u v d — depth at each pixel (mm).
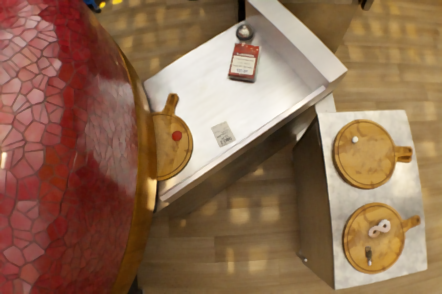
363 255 966
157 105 1206
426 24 2112
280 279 1734
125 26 2414
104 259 691
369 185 1016
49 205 469
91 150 598
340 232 1018
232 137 1131
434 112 1889
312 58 1008
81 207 557
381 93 1982
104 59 743
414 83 1972
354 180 1029
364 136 1068
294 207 1847
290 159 1934
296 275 1728
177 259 1840
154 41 2320
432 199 1724
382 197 1030
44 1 553
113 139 719
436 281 1557
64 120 517
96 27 772
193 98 1196
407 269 936
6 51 468
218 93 1189
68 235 513
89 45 646
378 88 1996
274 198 1878
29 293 422
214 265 1805
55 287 479
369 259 951
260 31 1220
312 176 1320
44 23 528
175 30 2326
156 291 1793
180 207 1365
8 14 499
